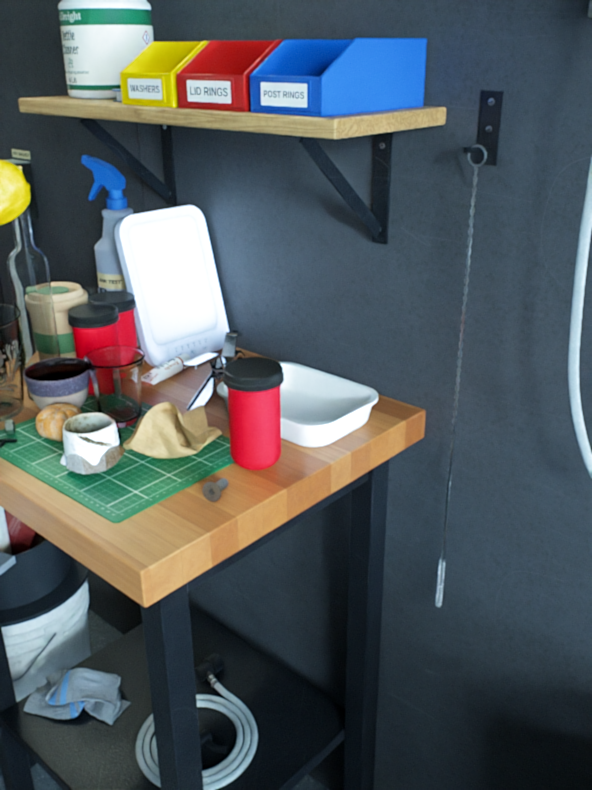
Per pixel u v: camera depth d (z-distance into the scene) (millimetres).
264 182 1172
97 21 1090
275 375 887
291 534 1393
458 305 1009
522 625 1101
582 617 1029
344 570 1326
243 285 1275
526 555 1059
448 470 1105
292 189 1139
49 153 1537
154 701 924
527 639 1103
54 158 1531
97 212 1489
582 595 1018
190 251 1265
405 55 891
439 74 927
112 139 1209
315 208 1120
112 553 792
